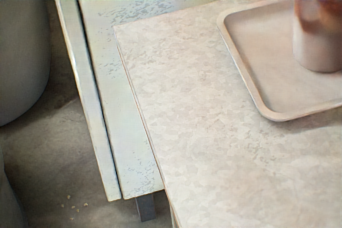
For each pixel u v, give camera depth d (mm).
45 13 1922
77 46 1265
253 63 878
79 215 1781
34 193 1838
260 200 749
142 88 871
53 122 1995
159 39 926
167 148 806
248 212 741
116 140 1473
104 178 1558
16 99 1939
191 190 765
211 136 812
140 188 1614
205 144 805
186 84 869
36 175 1876
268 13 928
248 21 924
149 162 1554
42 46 1932
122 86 1364
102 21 1236
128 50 917
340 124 808
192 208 750
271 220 732
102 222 1762
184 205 753
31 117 2015
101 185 1838
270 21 926
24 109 2010
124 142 1484
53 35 2239
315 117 818
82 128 1972
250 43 902
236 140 805
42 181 1861
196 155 796
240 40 907
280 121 818
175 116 836
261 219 733
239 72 875
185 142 810
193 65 890
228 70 879
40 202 1817
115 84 1355
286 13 930
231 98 848
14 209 1662
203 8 960
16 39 1797
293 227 724
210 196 758
